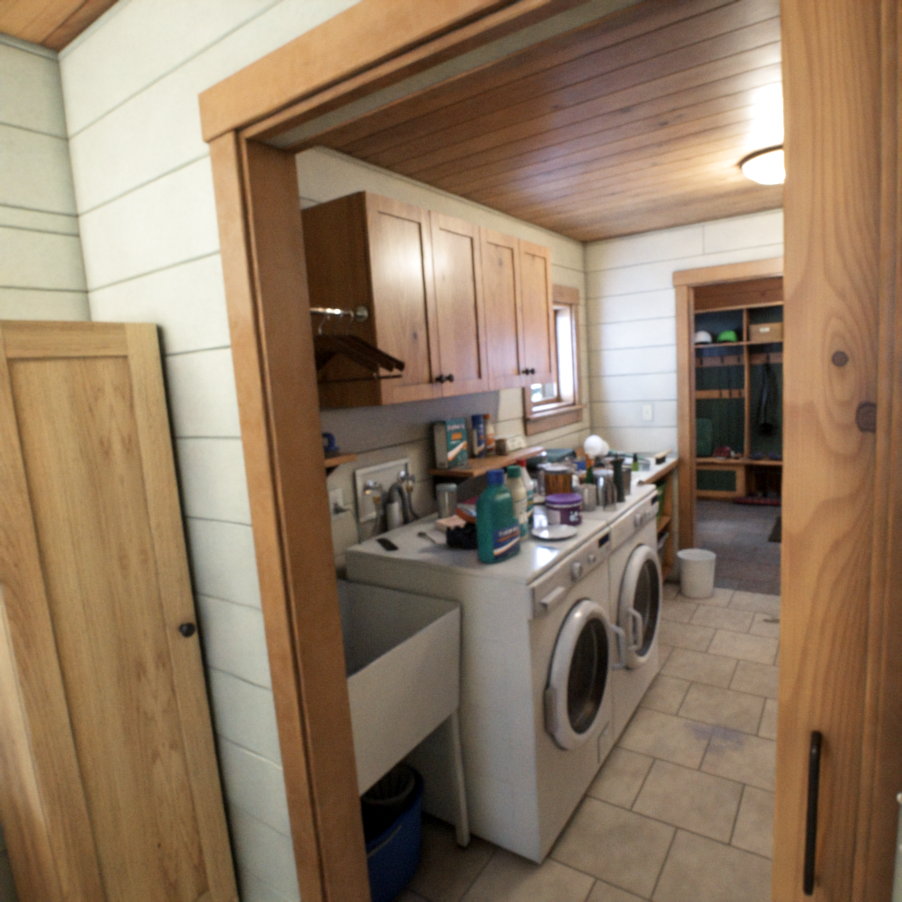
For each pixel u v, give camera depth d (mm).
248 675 1315
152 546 1291
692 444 3974
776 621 3432
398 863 1766
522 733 1799
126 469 1240
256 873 1440
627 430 4197
